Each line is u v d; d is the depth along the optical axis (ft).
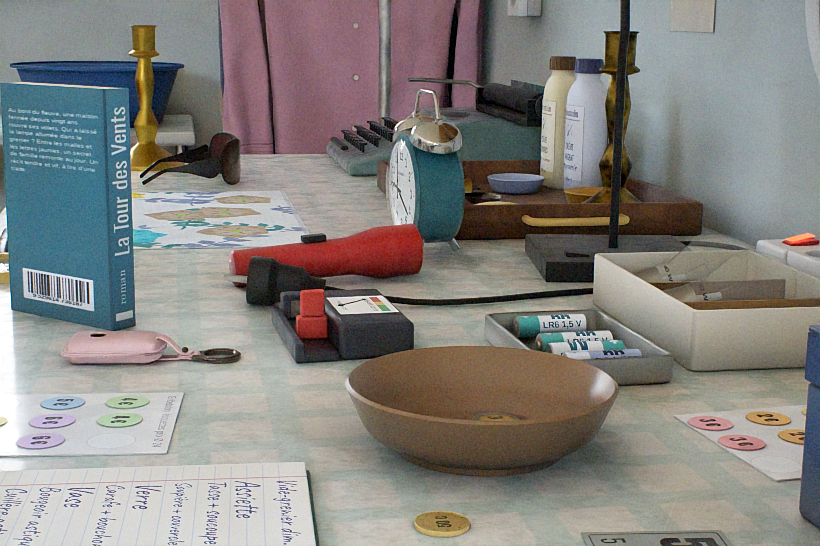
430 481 2.012
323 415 2.336
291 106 7.736
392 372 2.294
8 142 3.037
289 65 7.690
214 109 9.478
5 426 2.239
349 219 4.580
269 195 5.139
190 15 9.317
